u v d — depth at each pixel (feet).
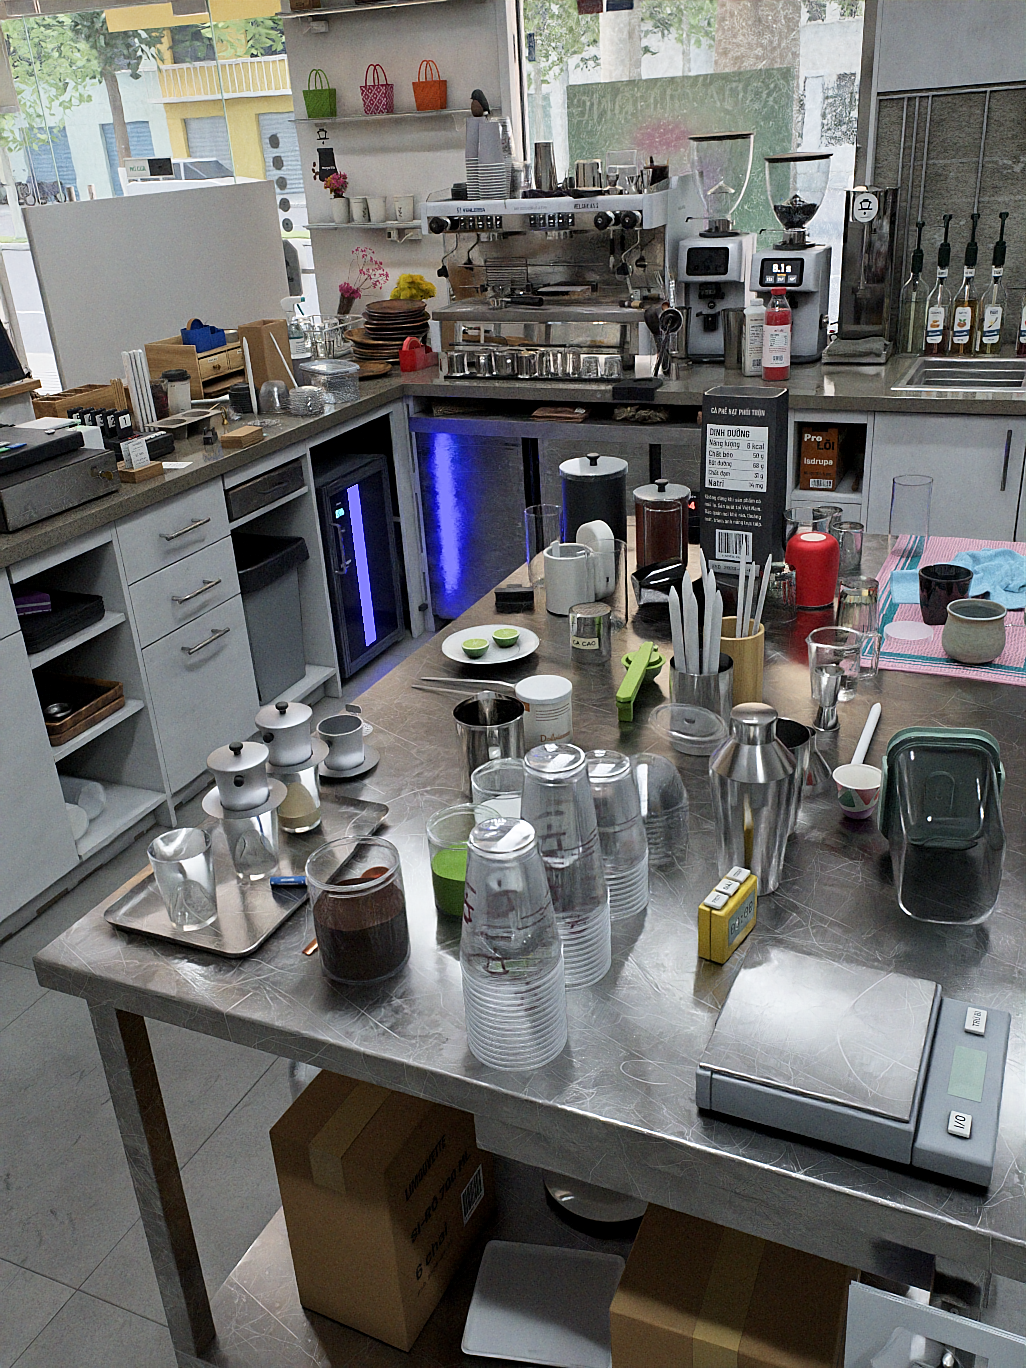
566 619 6.860
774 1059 3.387
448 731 5.677
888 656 6.125
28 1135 7.457
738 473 7.033
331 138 15.277
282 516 12.219
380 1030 3.823
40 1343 6.176
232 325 15.153
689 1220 4.670
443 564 13.850
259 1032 3.918
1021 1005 3.761
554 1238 5.593
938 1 12.028
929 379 12.516
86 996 4.239
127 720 10.328
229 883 4.611
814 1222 3.628
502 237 13.083
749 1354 4.170
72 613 9.367
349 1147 4.821
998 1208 3.093
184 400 12.271
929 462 11.277
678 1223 4.661
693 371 12.775
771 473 6.962
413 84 14.303
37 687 10.186
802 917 4.223
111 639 10.001
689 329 12.785
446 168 14.814
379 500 13.270
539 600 7.157
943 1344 3.368
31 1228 6.823
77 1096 7.731
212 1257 6.565
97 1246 6.681
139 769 10.524
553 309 13.184
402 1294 4.990
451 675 6.254
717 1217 3.790
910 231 12.967
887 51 12.371
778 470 7.025
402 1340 5.102
